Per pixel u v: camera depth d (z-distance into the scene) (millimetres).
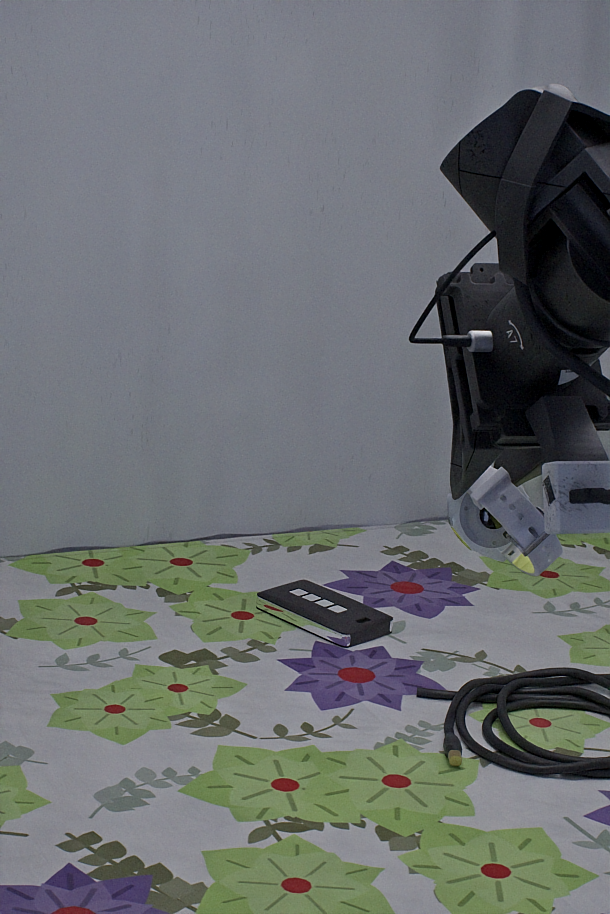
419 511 1892
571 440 969
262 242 1737
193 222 1703
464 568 1770
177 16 1643
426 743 1413
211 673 1508
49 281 1665
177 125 1673
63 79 1617
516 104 926
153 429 1750
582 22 1794
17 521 1717
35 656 1518
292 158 1722
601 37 1812
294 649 1564
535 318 947
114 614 1611
